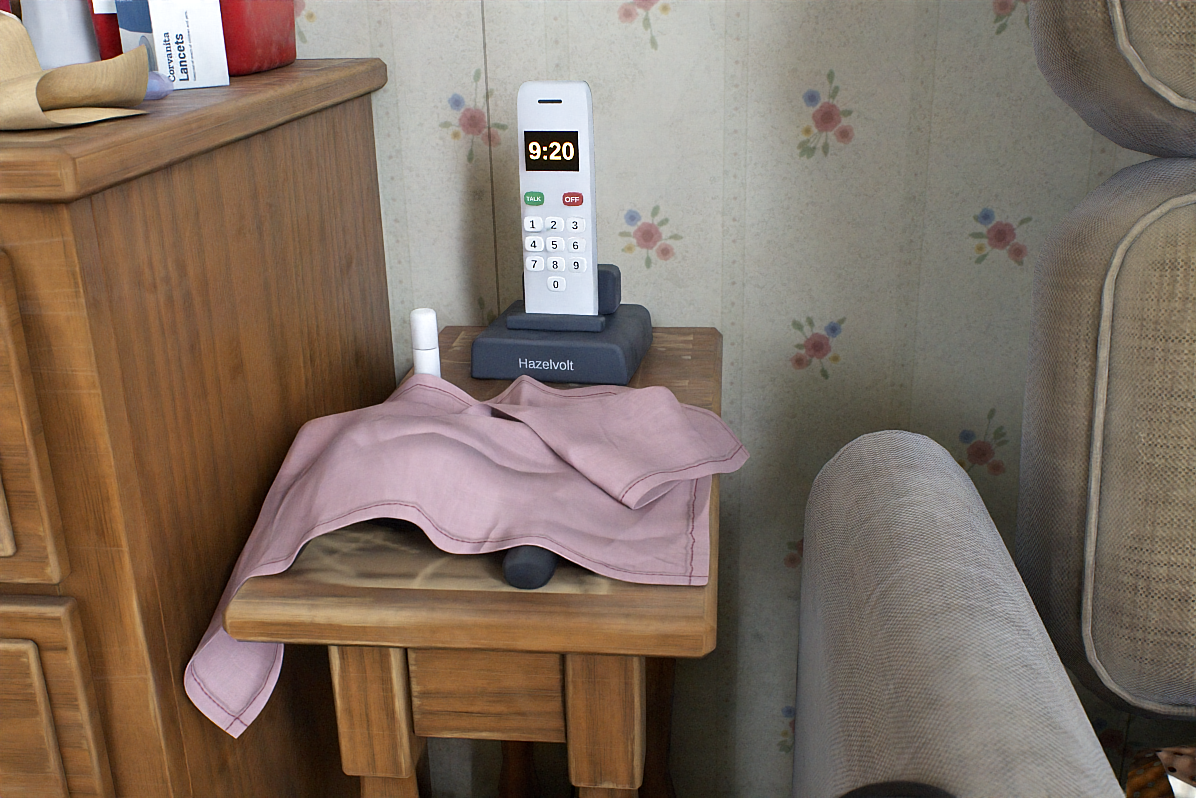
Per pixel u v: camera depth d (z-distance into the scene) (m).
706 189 0.908
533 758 1.107
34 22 0.792
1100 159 0.870
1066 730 0.413
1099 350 0.575
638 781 0.578
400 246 0.949
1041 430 0.615
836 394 0.954
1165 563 0.571
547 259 0.800
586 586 0.536
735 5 0.860
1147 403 0.565
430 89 0.904
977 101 0.865
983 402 0.943
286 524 0.580
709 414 0.730
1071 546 0.602
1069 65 0.570
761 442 0.975
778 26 0.862
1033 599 0.634
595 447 0.629
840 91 0.873
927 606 0.481
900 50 0.859
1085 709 1.028
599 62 0.884
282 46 0.799
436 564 0.559
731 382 0.959
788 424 0.967
